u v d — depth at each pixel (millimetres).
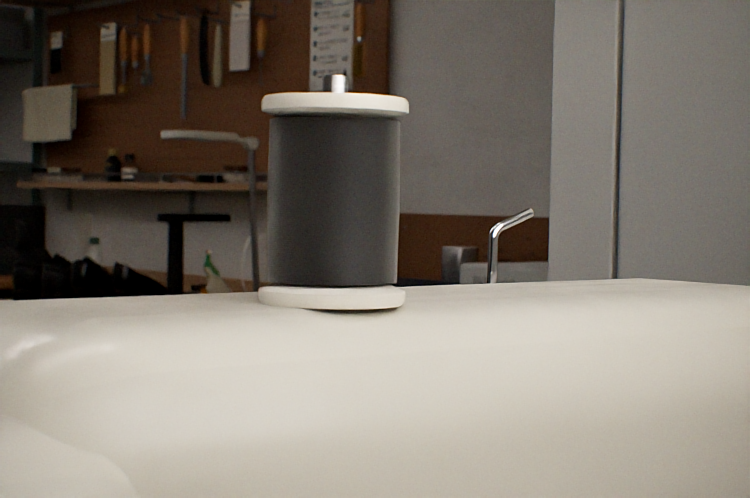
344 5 3165
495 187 2841
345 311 301
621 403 326
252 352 267
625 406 326
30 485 222
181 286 2864
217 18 3561
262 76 3415
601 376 324
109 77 3896
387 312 307
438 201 2971
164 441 245
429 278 2963
